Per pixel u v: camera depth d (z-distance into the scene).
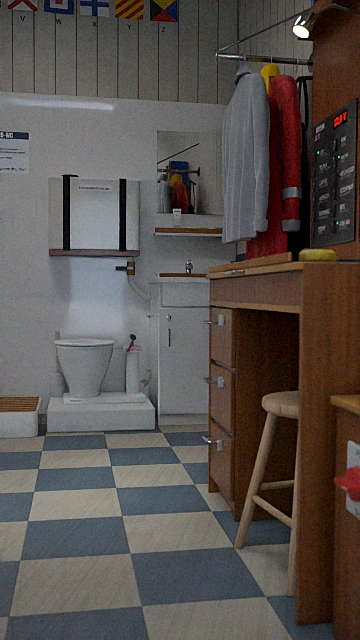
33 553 1.761
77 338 3.677
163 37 3.816
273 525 1.988
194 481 2.446
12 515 2.060
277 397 1.722
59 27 3.710
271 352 2.006
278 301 1.515
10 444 3.019
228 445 2.024
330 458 1.382
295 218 2.407
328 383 1.372
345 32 2.030
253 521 2.022
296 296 1.393
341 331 1.371
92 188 3.589
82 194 3.582
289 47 2.978
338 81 2.084
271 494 2.030
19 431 3.155
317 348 1.364
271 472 2.026
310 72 2.691
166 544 1.831
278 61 2.647
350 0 1.983
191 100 3.863
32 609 1.450
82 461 2.726
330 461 1.382
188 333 3.465
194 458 2.787
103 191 3.601
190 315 3.462
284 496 2.038
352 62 1.979
